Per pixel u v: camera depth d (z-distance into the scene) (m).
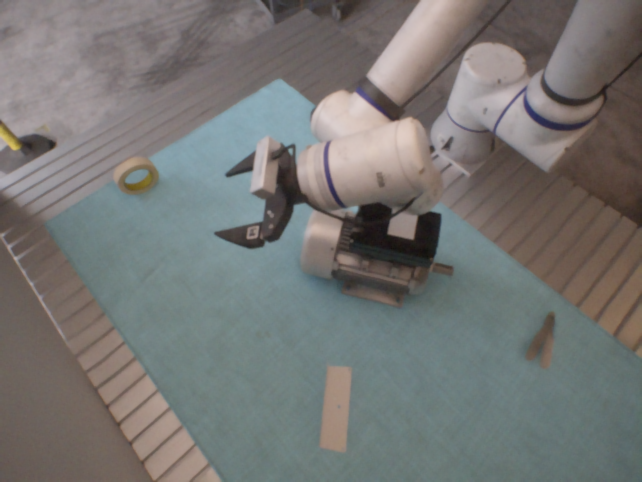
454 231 1.131
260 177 0.567
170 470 0.858
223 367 0.950
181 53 2.683
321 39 1.549
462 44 2.728
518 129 1.007
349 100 0.698
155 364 0.953
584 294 1.053
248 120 1.339
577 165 2.218
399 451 0.864
